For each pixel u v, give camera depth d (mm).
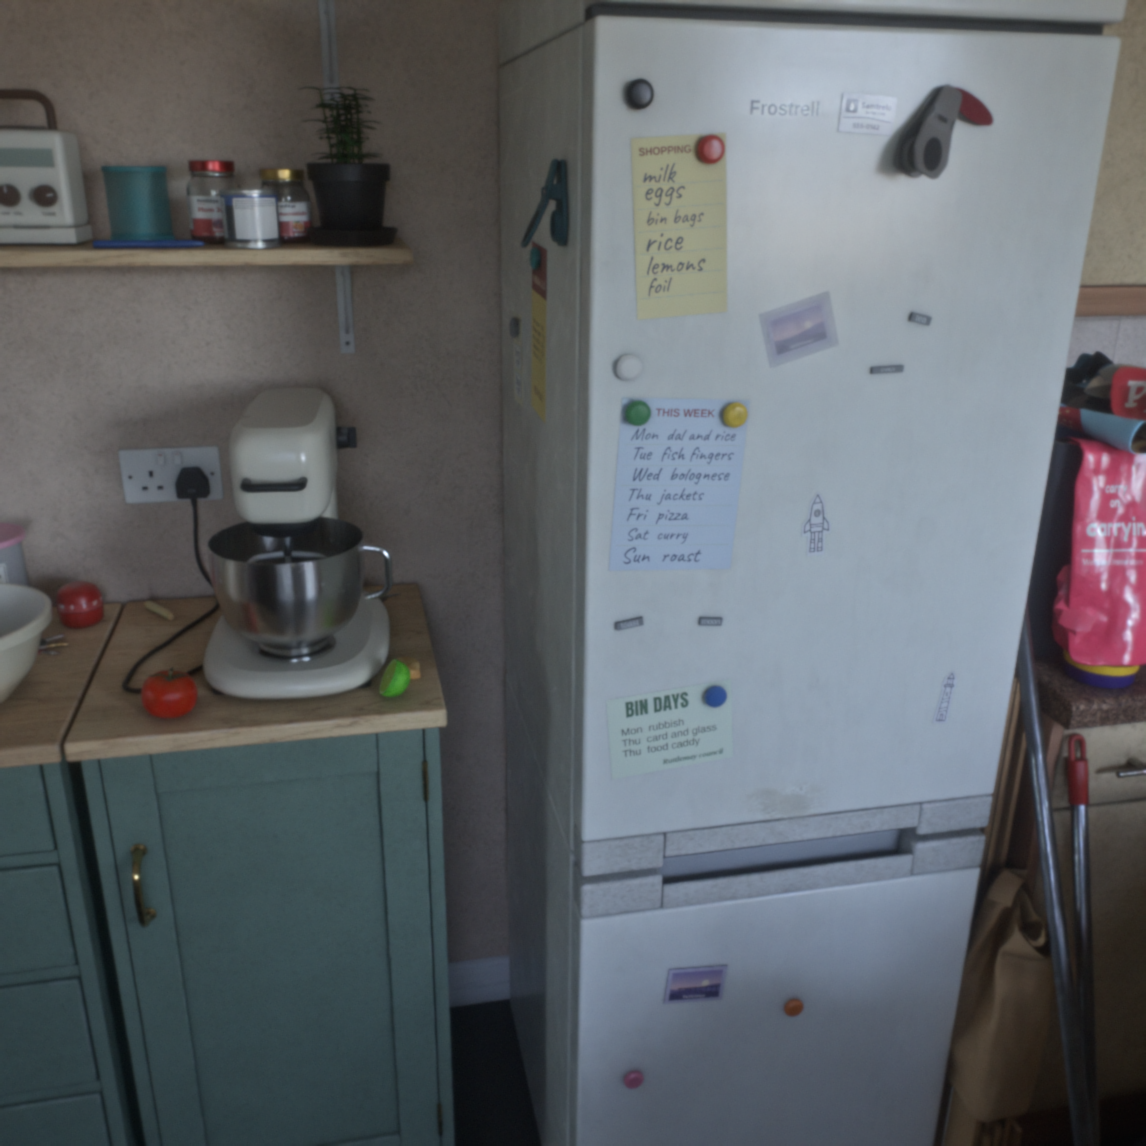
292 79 1531
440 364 1713
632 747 1267
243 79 1518
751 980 1432
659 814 1308
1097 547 1429
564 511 1272
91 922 1448
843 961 1455
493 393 1747
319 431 1362
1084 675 1457
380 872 1502
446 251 1656
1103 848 1547
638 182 1046
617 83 1011
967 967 1541
